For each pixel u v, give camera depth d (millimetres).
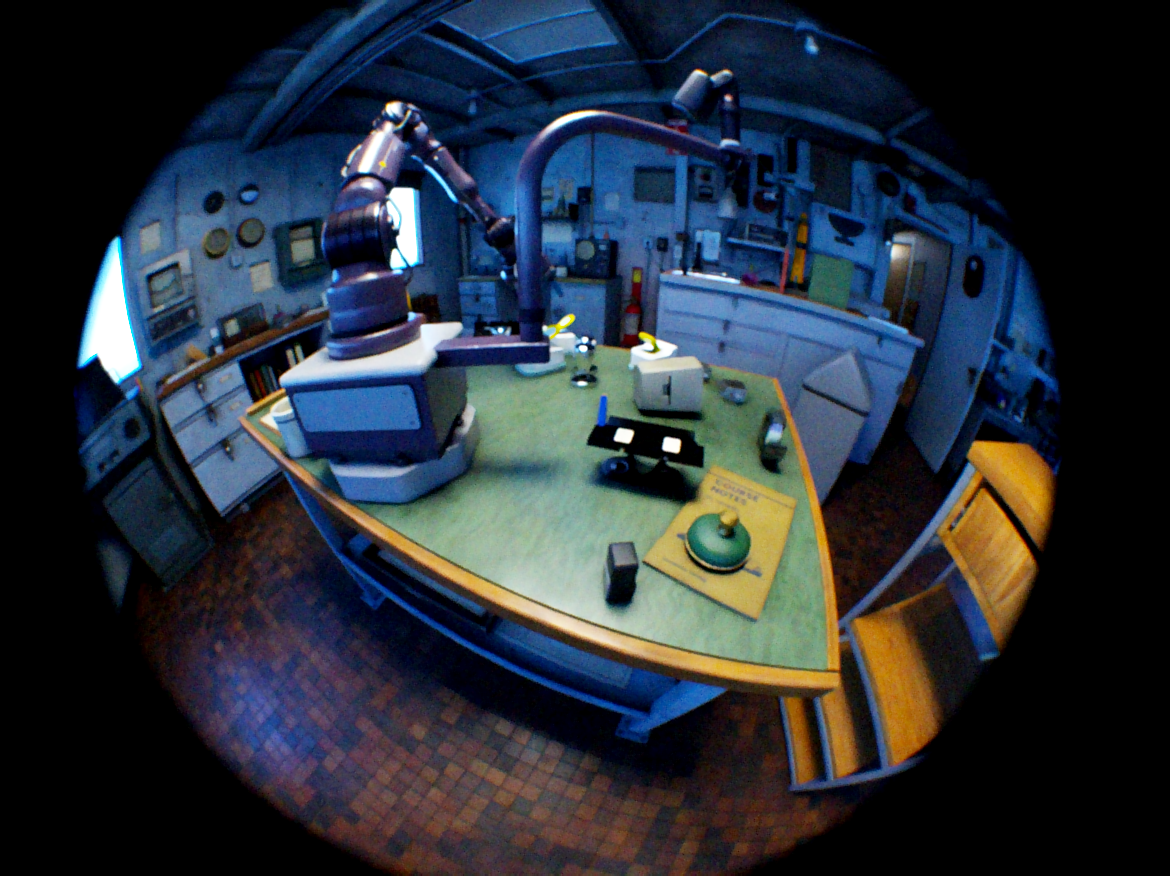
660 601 267
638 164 2143
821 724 431
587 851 319
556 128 231
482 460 451
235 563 990
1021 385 1028
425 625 973
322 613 924
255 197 1065
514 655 674
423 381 312
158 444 892
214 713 342
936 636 346
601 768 572
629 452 369
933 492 1370
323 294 1781
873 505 1384
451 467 405
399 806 379
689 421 545
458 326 424
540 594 277
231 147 708
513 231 531
